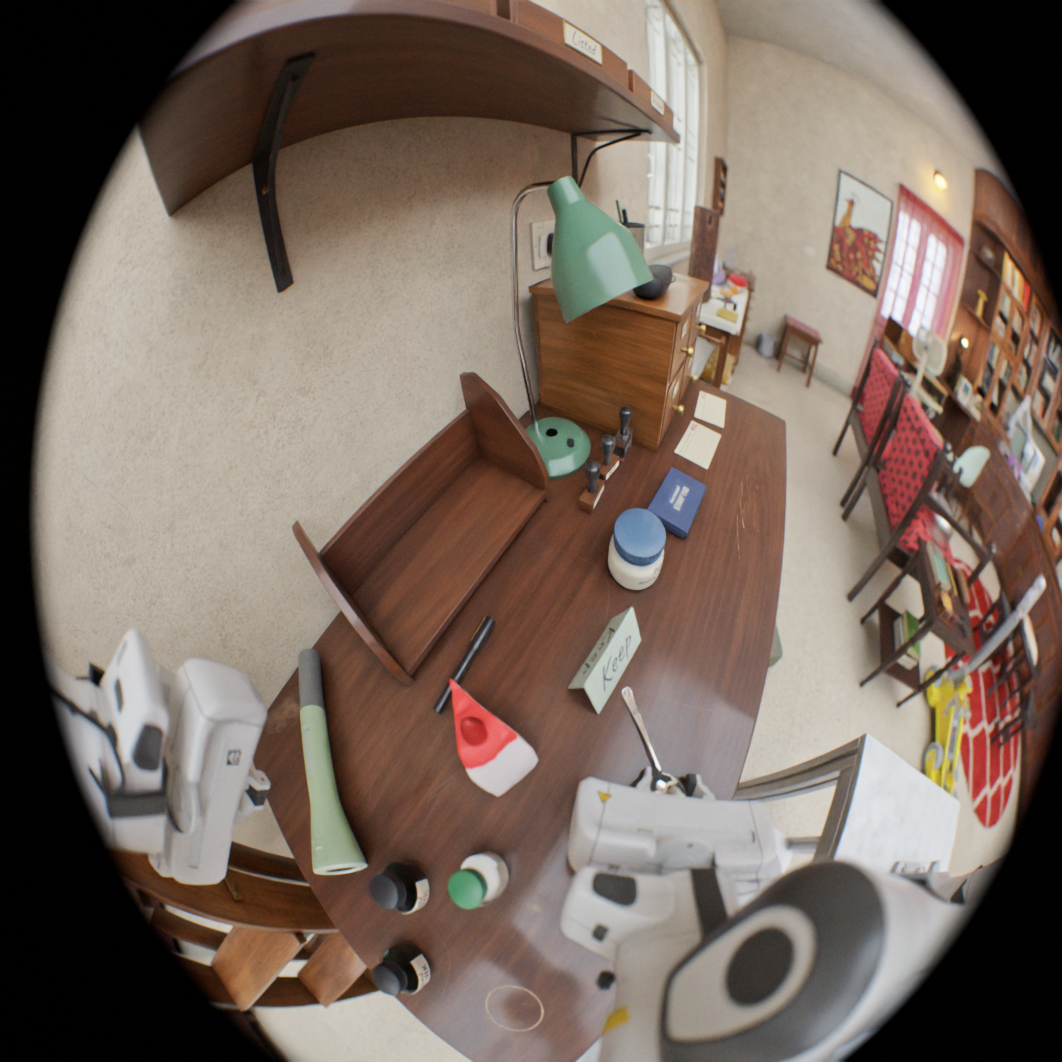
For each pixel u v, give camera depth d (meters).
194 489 0.180
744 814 0.191
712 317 1.137
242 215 0.127
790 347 2.637
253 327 0.200
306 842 0.202
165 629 0.145
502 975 0.147
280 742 0.276
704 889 0.111
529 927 0.187
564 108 0.301
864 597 1.091
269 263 0.186
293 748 0.276
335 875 0.187
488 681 0.359
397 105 0.177
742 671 0.341
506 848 0.243
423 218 0.332
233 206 0.112
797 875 0.059
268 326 0.217
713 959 0.051
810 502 1.505
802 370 2.661
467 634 0.397
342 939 0.216
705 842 0.162
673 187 1.295
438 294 0.415
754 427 0.653
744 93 1.283
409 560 0.442
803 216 1.755
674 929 0.093
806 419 2.049
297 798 0.235
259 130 0.068
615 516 0.508
